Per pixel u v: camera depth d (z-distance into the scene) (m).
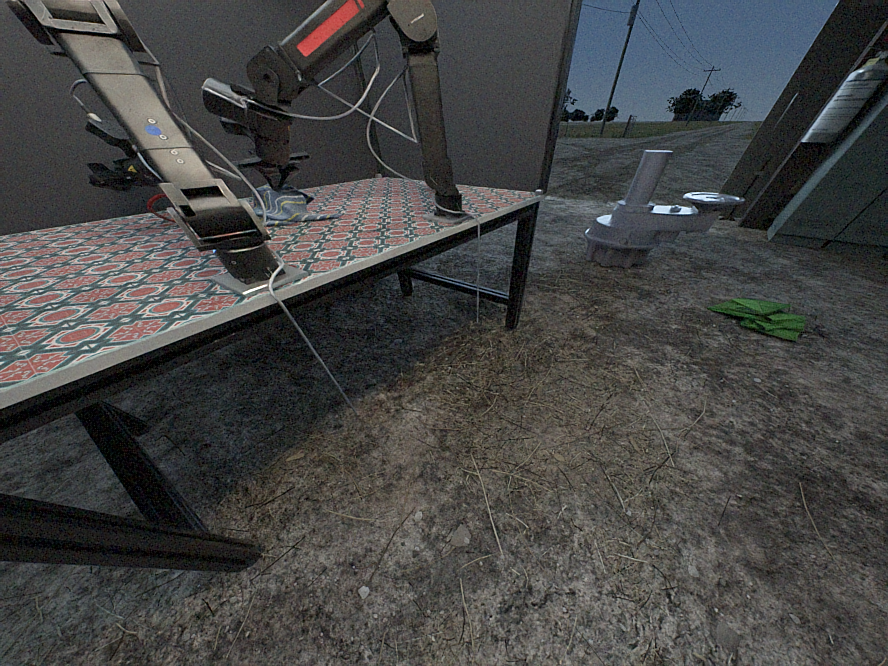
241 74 0.791
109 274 0.460
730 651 0.559
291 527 0.736
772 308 1.426
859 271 1.960
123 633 0.584
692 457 0.883
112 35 0.310
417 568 0.667
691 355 1.267
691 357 1.256
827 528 0.728
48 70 0.579
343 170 1.127
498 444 0.922
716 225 2.835
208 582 0.648
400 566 0.670
